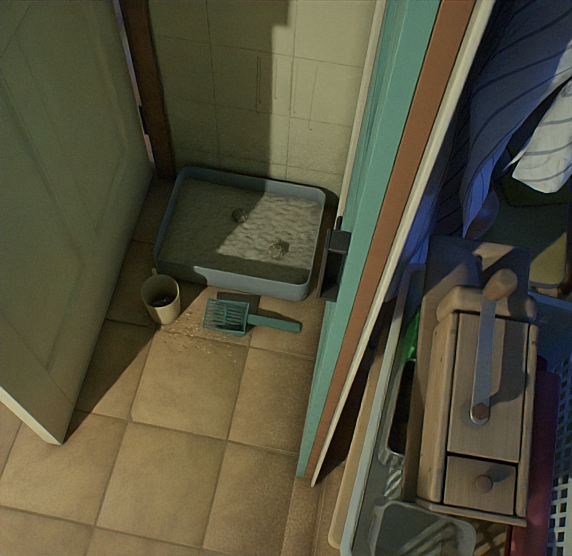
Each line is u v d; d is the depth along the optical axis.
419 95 0.461
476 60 0.681
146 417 1.664
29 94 1.154
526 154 0.626
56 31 1.234
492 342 0.688
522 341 0.713
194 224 1.903
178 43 1.541
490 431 0.689
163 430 1.650
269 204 1.943
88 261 1.587
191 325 1.789
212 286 1.850
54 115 1.290
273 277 1.826
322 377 0.979
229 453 1.627
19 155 1.173
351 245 0.647
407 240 0.828
